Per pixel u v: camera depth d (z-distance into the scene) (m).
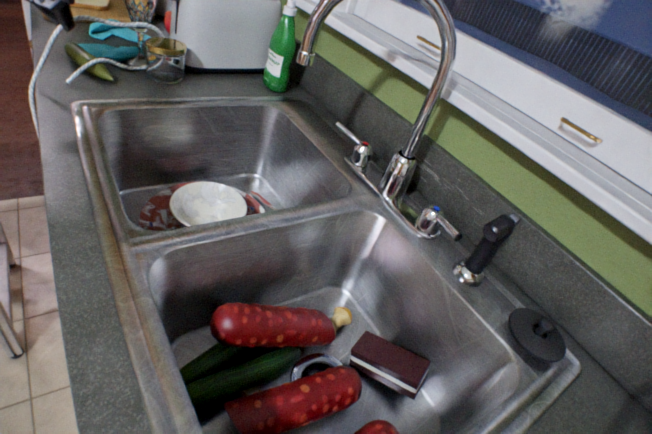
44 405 1.047
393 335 0.663
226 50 0.908
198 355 0.569
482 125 0.625
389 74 0.776
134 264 0.436
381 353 0.597
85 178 0.526
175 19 0.869
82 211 0.478
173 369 0.355
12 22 3.075
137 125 0.733
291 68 1.038
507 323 0.523
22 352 1.120
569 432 0.412
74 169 0.535
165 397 0.333
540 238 0.555
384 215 0.648
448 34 0.510
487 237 0.512
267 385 0.562
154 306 0.403
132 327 0.374
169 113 0.755
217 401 0.524
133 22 0.757
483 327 0.515
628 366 0.477
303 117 0.863
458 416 0.544
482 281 0.570
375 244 0.671
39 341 1.182
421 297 0.601
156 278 0.466
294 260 0.630
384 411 0.577
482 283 0.577
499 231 0.494
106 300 0.393
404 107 0.759
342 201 0.646
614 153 0.521
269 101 0.883
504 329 0.512
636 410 0.461
